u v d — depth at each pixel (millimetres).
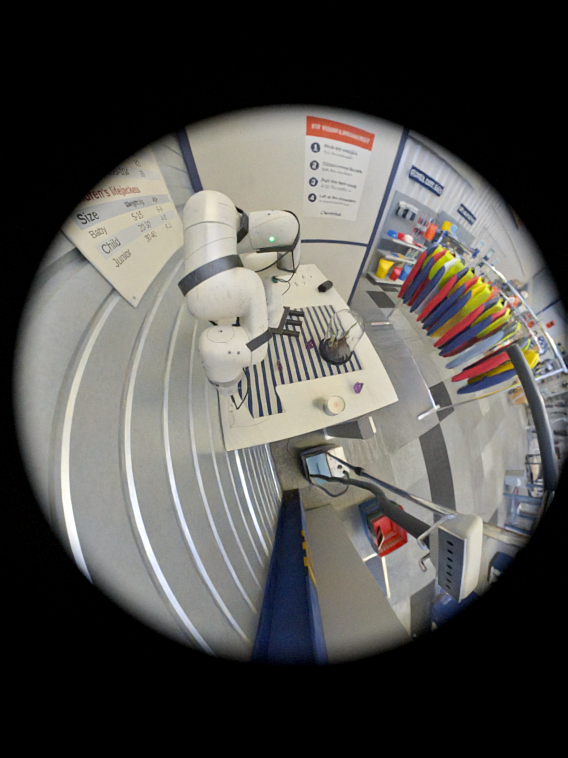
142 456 136
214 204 80
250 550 277
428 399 1397
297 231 170
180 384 286
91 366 80
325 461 990
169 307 262
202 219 86
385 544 681
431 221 899
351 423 697
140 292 156
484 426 1206
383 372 524
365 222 603
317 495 1092
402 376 1502
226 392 277
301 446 1253
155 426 183
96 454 68
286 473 1167
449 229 880
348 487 778
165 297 243
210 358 181
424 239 1311
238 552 228
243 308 185
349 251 851
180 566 86
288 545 484
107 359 105
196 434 302
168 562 76
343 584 265
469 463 1046
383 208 475
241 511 360
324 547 541
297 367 525
